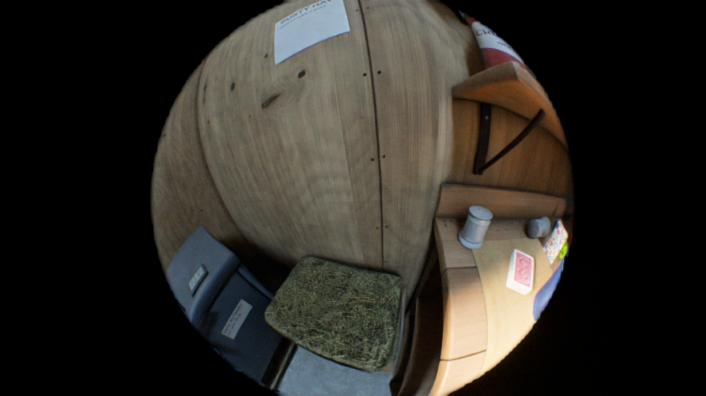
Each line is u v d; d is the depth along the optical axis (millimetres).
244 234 861
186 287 127
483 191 249
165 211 212
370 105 245
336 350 221
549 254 98
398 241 426
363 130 277
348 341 245
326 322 289
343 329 276
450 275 189
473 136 217
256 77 238
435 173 284
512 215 247
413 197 331
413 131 252
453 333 107
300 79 236
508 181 230
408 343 514
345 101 251
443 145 248
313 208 446
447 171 274
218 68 191
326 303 345
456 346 88
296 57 203
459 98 188
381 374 388
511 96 74
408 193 329
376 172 322
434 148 257
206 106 316
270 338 352
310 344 229
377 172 322
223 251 312
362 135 284
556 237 84
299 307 329
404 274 526
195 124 373
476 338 84
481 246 217
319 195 408
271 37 155
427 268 413
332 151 321
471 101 181
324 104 263
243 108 302
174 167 280
